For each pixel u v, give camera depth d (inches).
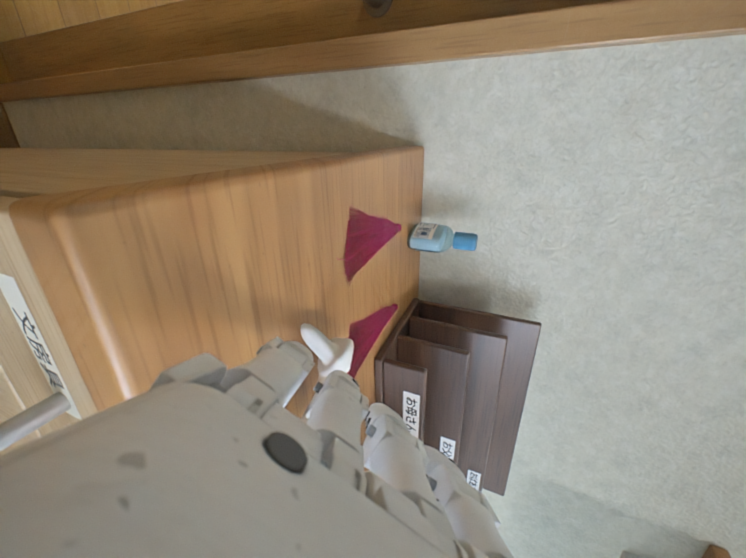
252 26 15.70
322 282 7.05
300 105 14.18
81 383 5.53
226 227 4.50
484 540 2.61
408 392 10.61
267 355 3.19
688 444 12.77
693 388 11.98
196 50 17.42
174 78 15.79
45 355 5.70
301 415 7.04
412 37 11.13
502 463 15.54
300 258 6.18
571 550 17.06
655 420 12.95
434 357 11.31
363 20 13.66
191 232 4.02
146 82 16.59
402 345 11.68
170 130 17.74
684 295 11.07
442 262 14.16
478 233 13.09
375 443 3.52
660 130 9.81
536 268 12.68
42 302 4.95
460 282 14.16
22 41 22.79
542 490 16.42
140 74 16.55
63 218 2.89
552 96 10.56
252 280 5.10
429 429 12.80
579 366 13.39
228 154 13.59
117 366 3.50
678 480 13.44
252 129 15.61
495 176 12.09
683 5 8.42
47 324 5.19
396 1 12.94
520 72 10.67
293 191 5.71
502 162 11.83
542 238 12.21
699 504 13.45
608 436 13.98
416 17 12.86
